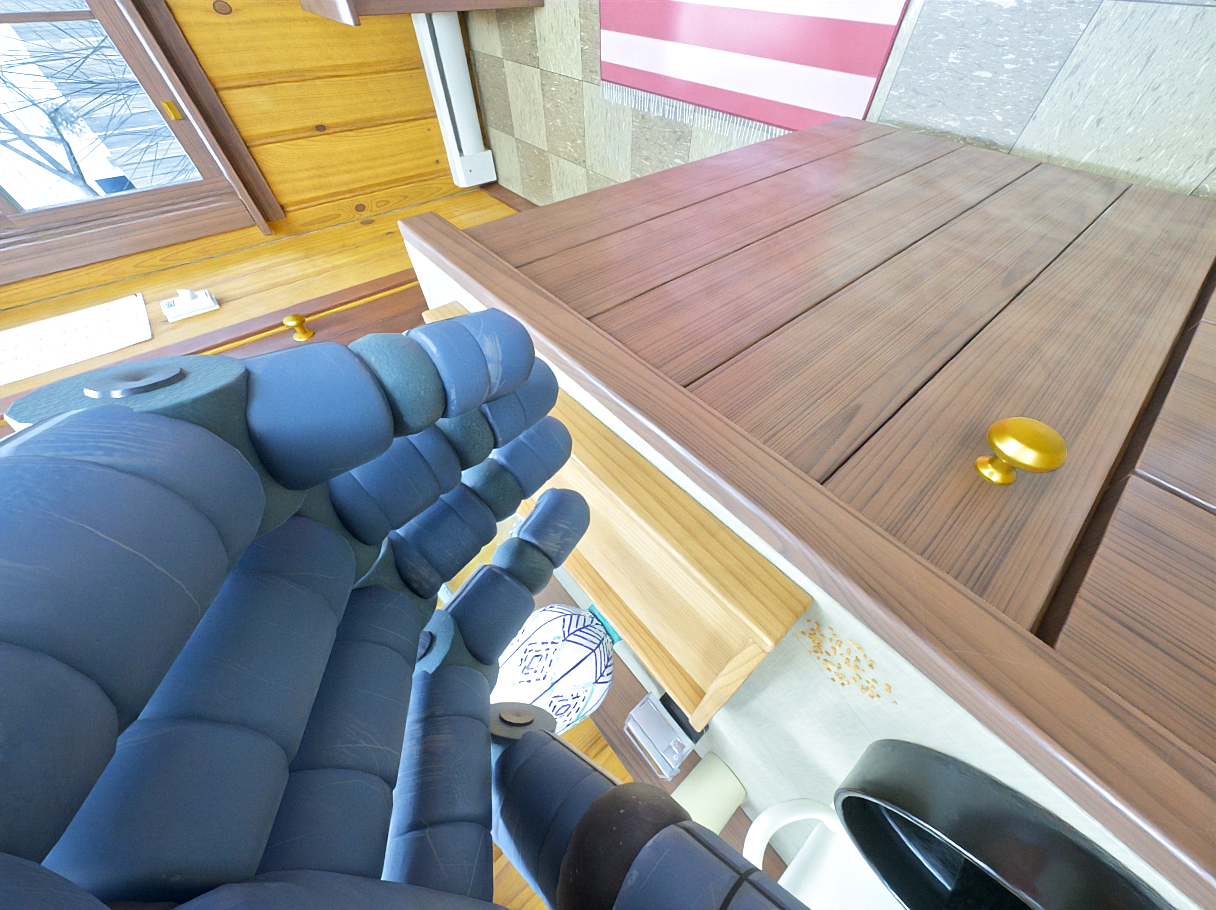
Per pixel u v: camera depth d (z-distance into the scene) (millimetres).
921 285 369
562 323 285
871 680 192
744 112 956
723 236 425
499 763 75
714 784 466
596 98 1259
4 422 961
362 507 56
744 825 525
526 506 500
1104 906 132
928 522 216
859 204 485
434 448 62
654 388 245
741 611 189
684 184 516
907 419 263
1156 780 132
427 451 62
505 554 89
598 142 1341
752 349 306
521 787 70
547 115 1455
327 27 1333
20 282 1235
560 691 406
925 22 681
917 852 224
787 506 194
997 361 302
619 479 238
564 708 407
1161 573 200
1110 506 230
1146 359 307
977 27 644
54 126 1157
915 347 311
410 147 1657
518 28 1353
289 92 1361
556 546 93
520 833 65
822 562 178
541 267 378
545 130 1501
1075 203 498
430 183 1776
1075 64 594
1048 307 350
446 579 77
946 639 158
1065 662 154
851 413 266
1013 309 347
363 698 52
